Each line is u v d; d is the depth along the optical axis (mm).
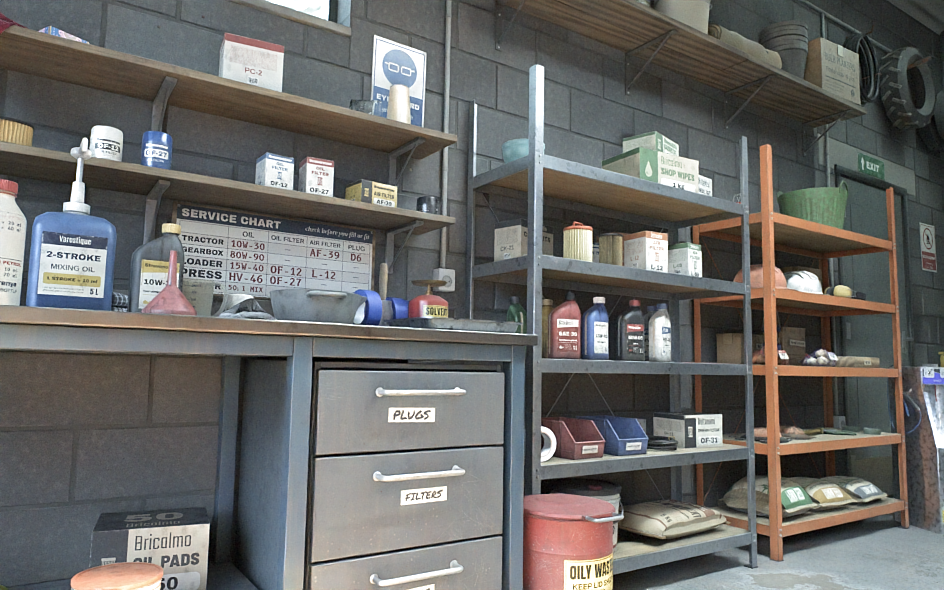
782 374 2888
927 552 2961
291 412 1424
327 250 2183
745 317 2804
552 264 2191
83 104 1827
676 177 2684
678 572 2591
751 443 2721
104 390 1804
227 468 1901
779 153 3768
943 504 3295
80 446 1763
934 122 4687
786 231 3294
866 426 4081
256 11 2122
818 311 3808
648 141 2687
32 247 1405
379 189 2065
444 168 2454
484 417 1713
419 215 2113
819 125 3951
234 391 1928
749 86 3414
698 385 3152
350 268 2225
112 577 1340
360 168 2288
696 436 2668
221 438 1900
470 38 2596
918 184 4753
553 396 2699
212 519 1935
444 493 1629
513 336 1744
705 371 2595
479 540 1678
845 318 4015
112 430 1808
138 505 1830
